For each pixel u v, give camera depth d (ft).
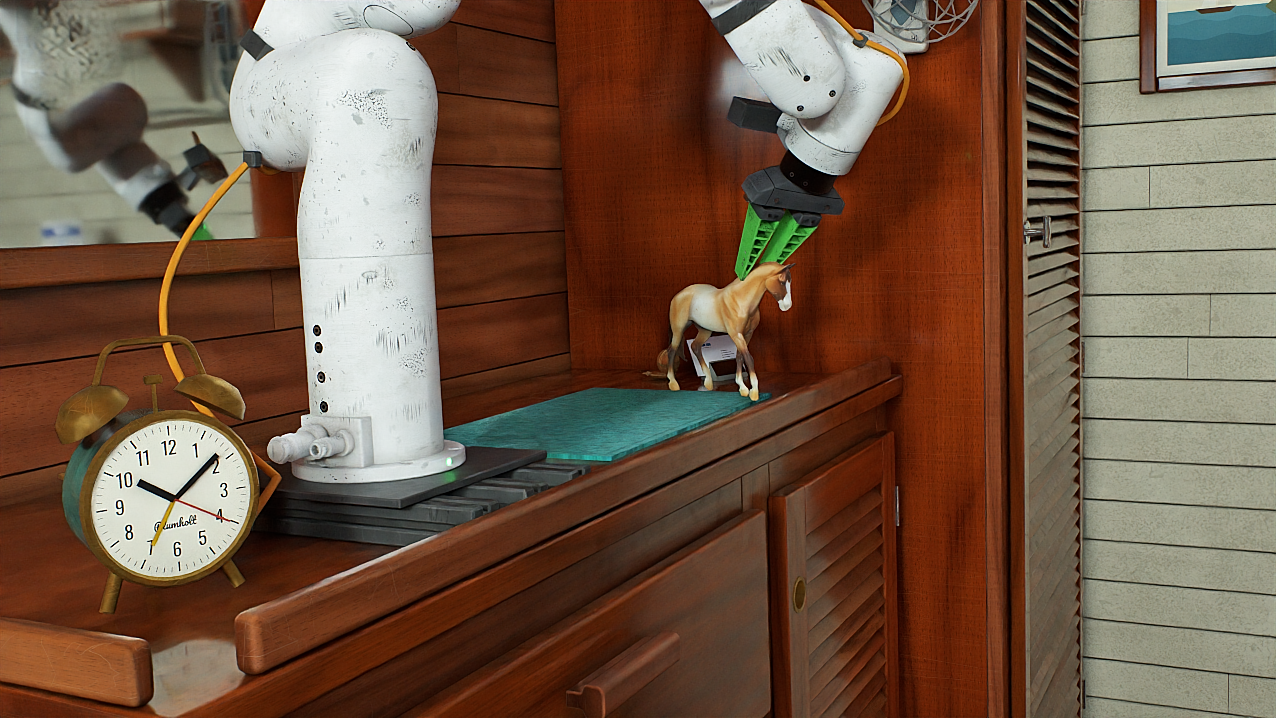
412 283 2.903
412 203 2.893
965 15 5.009
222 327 4.040
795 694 4.165
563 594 2.930
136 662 1.833
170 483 2.311
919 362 5.254
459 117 5.192
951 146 5.093
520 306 5.630
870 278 5.308
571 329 5.996
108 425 2.340
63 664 1.891
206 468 2.346
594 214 5.868
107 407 2.246
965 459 5.214
